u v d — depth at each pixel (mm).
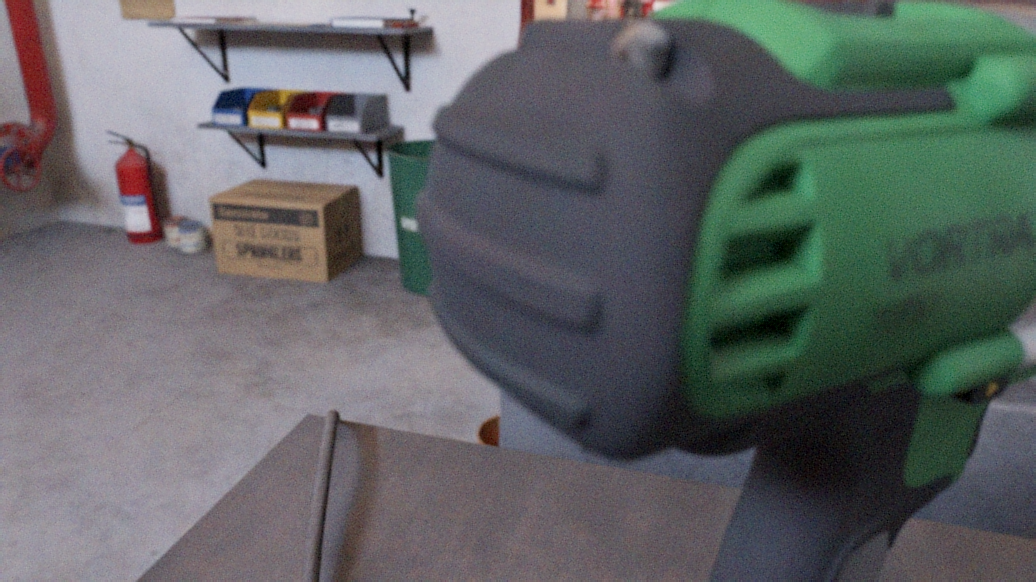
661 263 66
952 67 89
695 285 67
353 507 344
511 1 2739
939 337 95
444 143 90
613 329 69
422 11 2844
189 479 1731
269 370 2251
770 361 77
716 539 328
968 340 103
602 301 69
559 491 358
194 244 3264
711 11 90
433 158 97
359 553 315
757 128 72
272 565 308
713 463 532
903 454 133
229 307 2706
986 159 88
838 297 78
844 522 131
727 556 142
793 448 127
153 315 2625
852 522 132
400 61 2940
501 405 574
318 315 2652
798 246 76
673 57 77
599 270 69
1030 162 92
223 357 2327
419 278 2817
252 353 2357
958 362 99
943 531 335
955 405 136
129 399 2072
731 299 70
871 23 85
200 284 2919
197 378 2195
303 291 2869
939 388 100
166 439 1887
